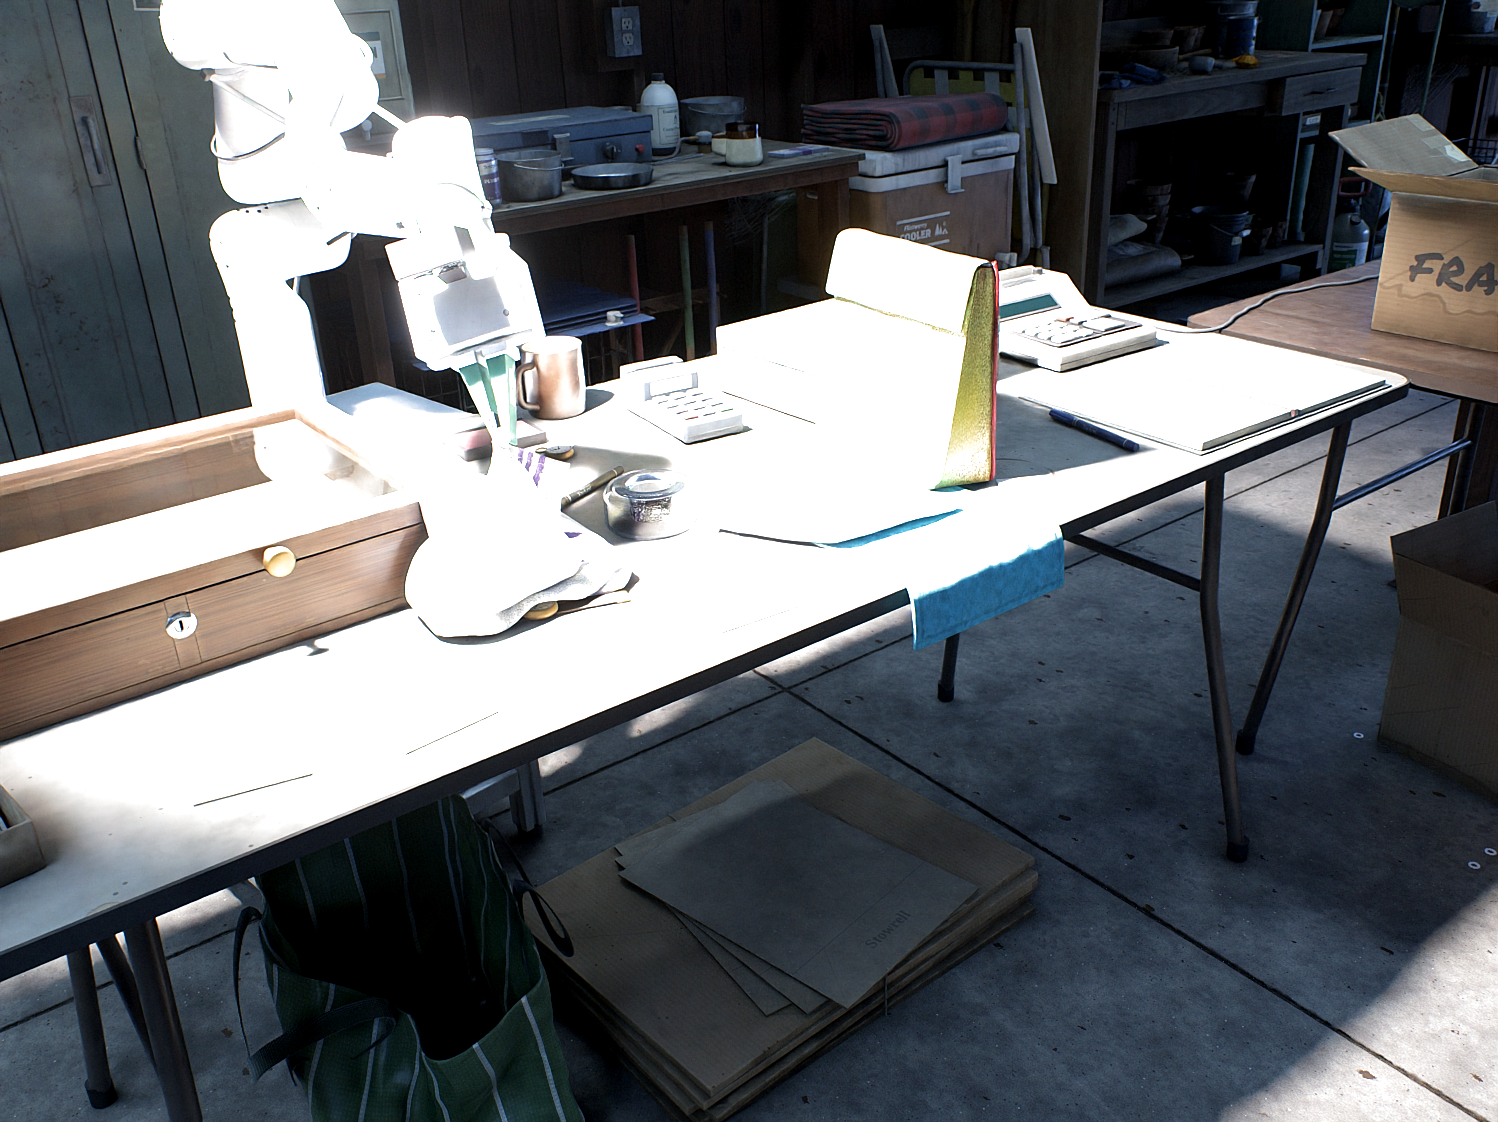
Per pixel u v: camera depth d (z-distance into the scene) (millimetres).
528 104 3584
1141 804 2152
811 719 2427
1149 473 1483
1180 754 2277
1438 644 2140
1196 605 2775
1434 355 1839
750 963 1733
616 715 1076
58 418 2602
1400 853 2013
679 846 1959
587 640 1176
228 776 998
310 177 1268
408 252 1169
